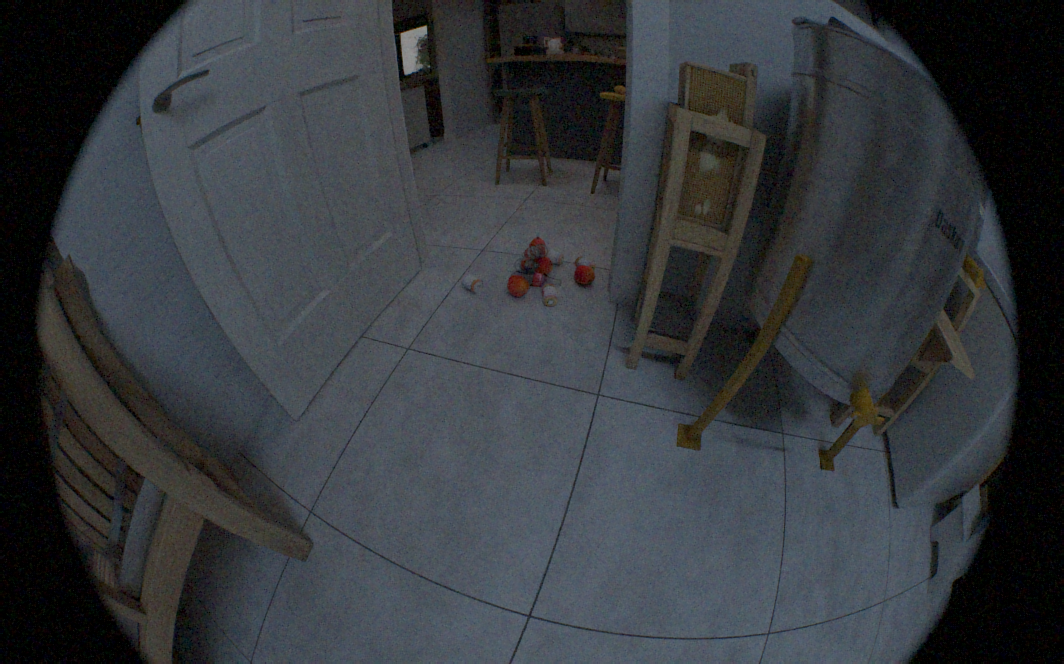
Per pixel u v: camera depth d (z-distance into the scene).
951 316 0.310
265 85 0.383
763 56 0.387
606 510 0.697
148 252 0.350
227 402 0.719
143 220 0.299
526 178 2.053
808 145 0.305
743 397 0.872
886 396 0.639
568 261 1.340
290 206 0.656
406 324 1.127
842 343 0.374
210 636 0.298
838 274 0.339
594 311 1.134
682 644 0.449
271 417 0.870
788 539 0.562
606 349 1.019
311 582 0.546
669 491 0.712
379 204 0.994
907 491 0.422
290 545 0.534
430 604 0.552
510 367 0.986
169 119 0.185
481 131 3.439
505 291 1.220
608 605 0.544
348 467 0.774
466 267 1.338
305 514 0.670
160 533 0.204
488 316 1.134
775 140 0.558
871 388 0.365
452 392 0.933
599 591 0.569
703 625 0.471
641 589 0.561
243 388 0.784
